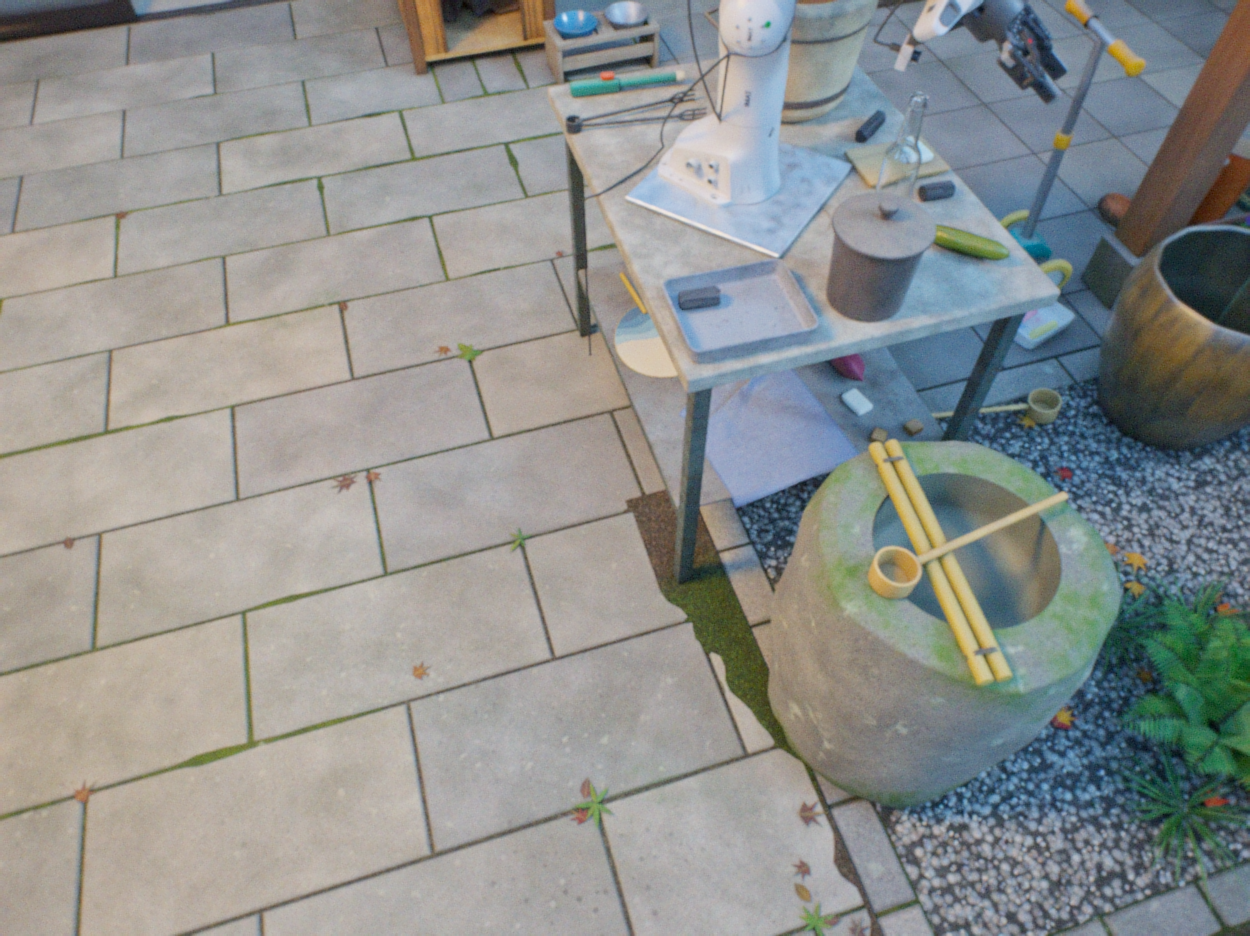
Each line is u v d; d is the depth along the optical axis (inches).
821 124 68.63
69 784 65.15
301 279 98.42
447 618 73.10
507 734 67.11
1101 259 93.39
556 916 59.60
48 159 112.63
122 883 61.05
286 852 62.19
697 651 71.06
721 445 72.01
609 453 83.34
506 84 122.44
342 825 63.26
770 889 60.48
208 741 67.01
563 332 93.32
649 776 65.12
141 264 100.16
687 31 130.66
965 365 89.68
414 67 125.29
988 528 50.18
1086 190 106.86
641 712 68.05
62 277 99.01
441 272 98.92
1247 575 75.01
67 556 76.97
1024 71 47.14
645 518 78.76
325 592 74.77
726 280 57.21
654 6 135.29
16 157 112.96
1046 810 63.36
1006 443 83.79
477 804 64.02
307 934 59.06
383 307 95.55
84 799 64.41
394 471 82.26
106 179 109.91
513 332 93.08
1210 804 63.43
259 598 74.34
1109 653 70.80
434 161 111.57
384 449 83.83
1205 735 61.91
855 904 59.90
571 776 65.17
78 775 65.54
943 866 61.43
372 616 73.26
